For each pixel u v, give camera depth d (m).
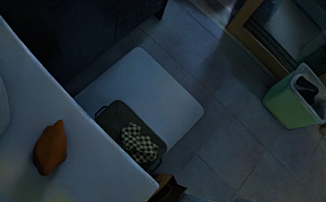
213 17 1.467
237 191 1.192
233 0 1.549
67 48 0.843
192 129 1.245
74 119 0.332
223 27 1.459
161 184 0.947
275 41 1.360
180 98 1.271
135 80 1.255
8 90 0.325
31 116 0.322
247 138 1.284
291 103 1.155
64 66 0.929
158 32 1.369
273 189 1.228
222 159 1.227
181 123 1.234
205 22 1.448
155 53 1.328
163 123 1.218
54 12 0.629
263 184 1.227
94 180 0.314
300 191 1.252
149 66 1.290
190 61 1.352
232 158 1.238
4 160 0.297
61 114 0.331
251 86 1.380
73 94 1.187
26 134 0.313
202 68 1.353
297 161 1.302
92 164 0.320
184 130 1.226
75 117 0.333
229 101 1.326
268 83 1.409
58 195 0.299
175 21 1.411
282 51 1.357
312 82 1.156
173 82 1.289
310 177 1.289
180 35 1.389
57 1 0.603
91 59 1.088
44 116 0.325
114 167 0.324
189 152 1.208
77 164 0.316
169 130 1.213
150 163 1.006
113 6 0.868
